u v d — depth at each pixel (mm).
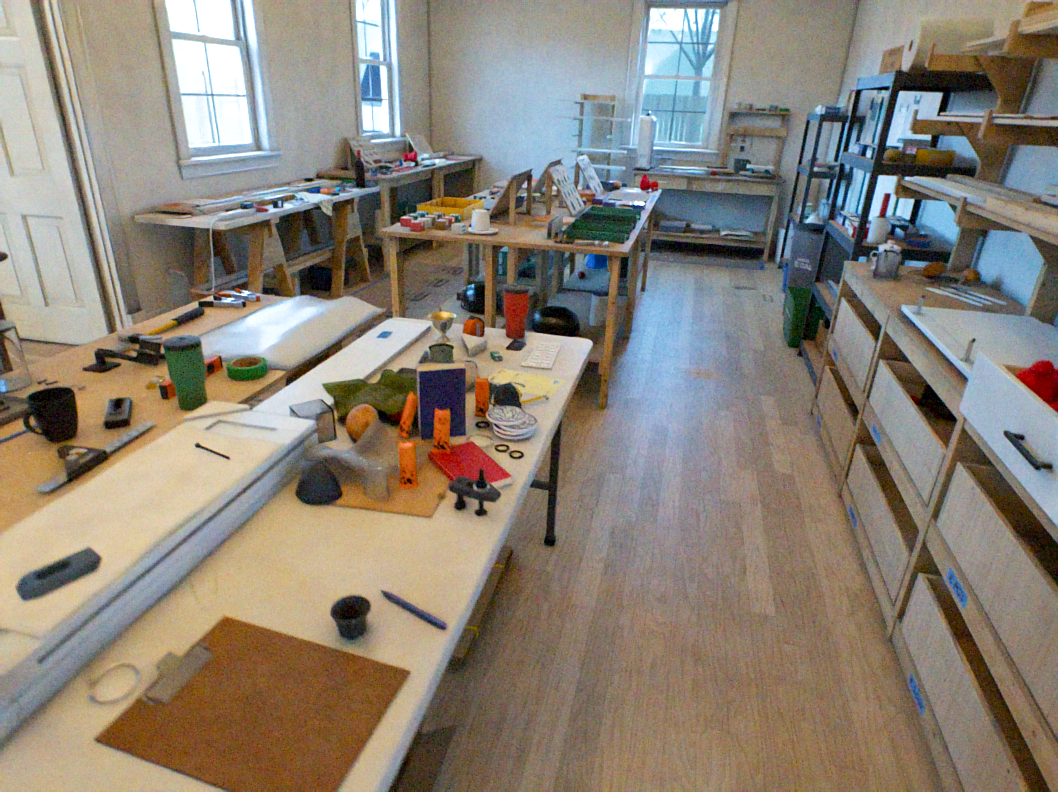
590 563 2369
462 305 4267
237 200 4350
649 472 2973
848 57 6737
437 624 1018
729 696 1857
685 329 4903
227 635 985
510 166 8012
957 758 1564
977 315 2326
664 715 1790
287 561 1149
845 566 2410
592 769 1637
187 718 853
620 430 3344
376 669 937
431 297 5422
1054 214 1869
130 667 928
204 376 1622
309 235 5611
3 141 3653
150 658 944
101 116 3625
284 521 1256
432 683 937
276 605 1050
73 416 1460
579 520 2610
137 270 4025
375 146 6728
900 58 3309
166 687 888
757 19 6834
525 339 2264
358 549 1187
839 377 3438
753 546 2499
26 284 3999
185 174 4286
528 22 7351
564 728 1741
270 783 777
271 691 896
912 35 3125
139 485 1198
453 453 1478
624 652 1991
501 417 1604
